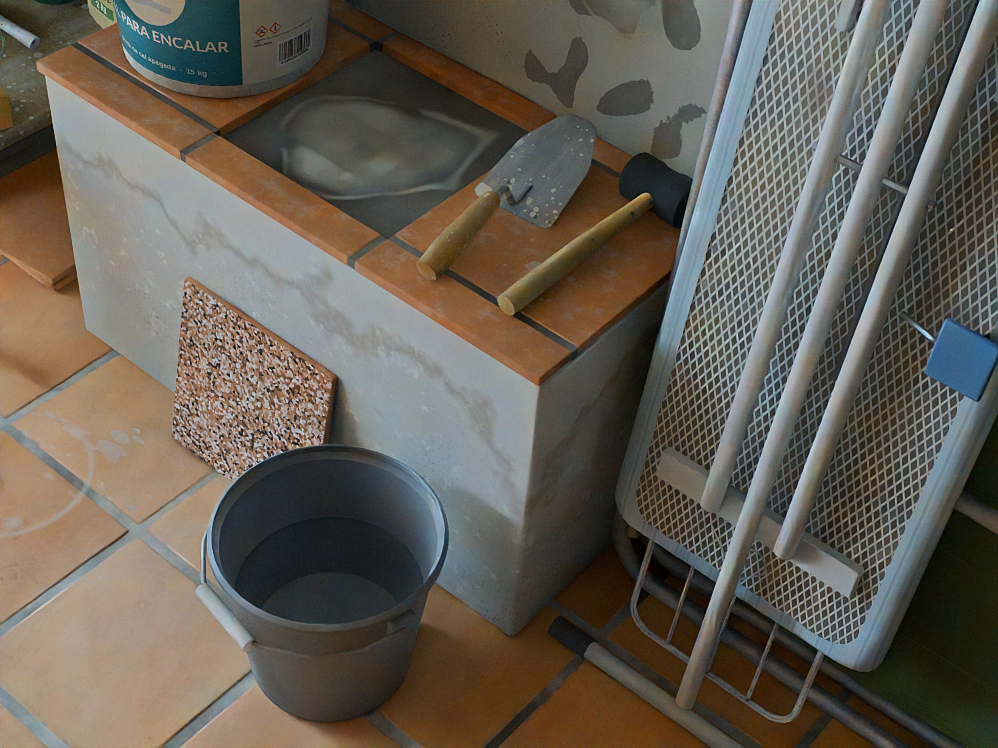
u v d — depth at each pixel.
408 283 1.626
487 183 1.741
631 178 1.708
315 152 1.795
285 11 1.778
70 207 2.017
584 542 1.879
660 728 1.778
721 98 1.488
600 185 1.764
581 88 1.807
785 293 1.446
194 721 1.748
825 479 1.546
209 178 1.748
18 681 1.769
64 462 2.005
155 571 1.891
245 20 1.758
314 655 1.590
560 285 1.638
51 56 1.875
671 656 1.850
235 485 1.707
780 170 1.436
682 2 1.647
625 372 1.710
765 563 1.640
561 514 1.773
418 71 1.924
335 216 1.696
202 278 1.888
